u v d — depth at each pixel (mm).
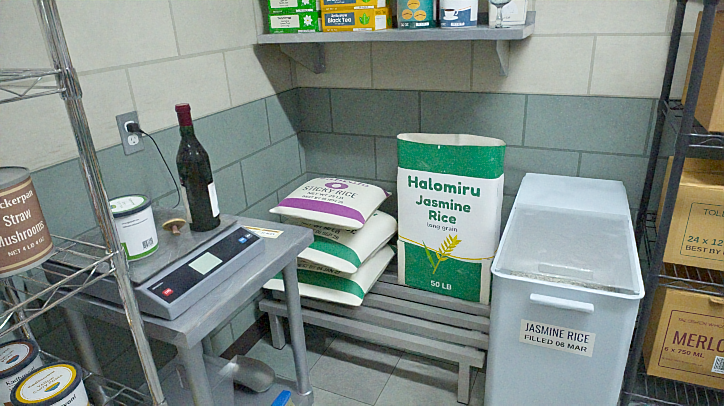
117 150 1300
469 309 1838
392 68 1865
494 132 1789
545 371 1192
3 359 910
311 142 2157
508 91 1712
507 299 1159
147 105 1372
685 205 1264
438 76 1800
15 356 917
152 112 1392
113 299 989
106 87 1246
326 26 1657
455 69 1763
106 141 1266
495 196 1659
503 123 1763
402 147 1753
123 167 1324
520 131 1747
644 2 1442
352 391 1740
